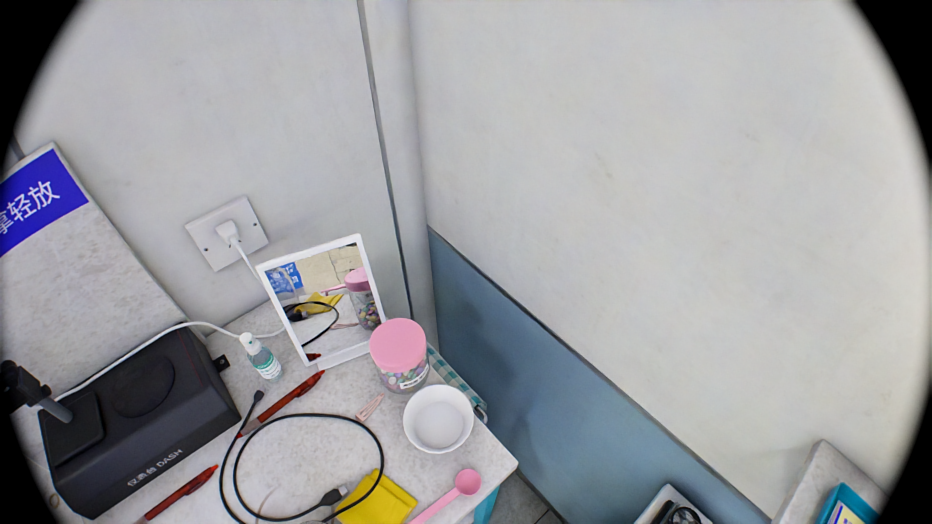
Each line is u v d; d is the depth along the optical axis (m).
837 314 0.308
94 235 0.409
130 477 0.449
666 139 0.356
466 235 0.732
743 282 0.367
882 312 0.276
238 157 0.498
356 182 0.651
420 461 0.507
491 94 0.498
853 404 0.329
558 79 0.411
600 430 0.721
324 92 0.525
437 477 0.495
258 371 0.548
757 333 0.381
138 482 0.463
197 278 0.556
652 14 0.306
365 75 0.550
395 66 0.572
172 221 0.485
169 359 0.515
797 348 0.353
